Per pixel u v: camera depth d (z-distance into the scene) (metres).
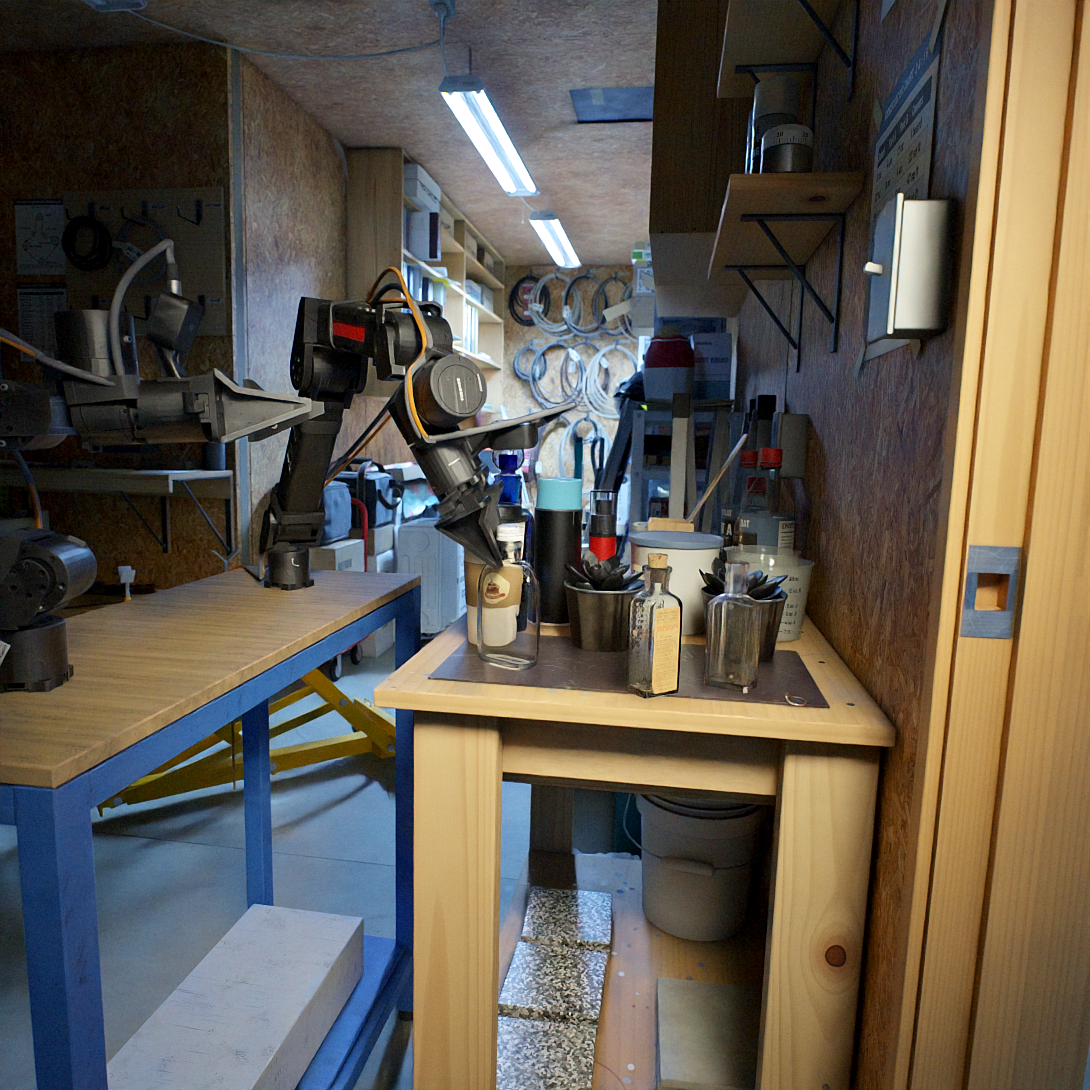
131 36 2.811
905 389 0.753
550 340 6.503
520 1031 1.105
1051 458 0.552
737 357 2.749
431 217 4.115
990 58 0.542
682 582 1.031
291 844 2.037
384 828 2.134
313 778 2.430
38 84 2.949
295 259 3.421
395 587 1.236
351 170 3.889
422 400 0.761
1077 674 0.578
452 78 2.719
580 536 1.082
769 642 0.911
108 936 1.643
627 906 1.462
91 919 0.595
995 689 0.588
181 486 3.047
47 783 0.553
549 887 1.518
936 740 0.605
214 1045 1.036
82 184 2.973
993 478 0.570
